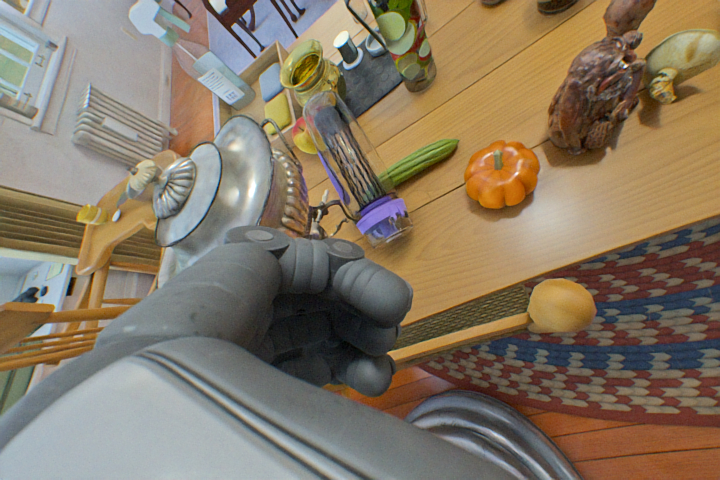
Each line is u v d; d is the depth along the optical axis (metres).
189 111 2.807
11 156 1.831
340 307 0.121
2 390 1.439
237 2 1.868
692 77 0.352
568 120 0.327
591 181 0.362
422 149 0.455
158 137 2.566
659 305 0.847
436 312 0.398
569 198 0.366
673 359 0.805
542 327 0.223
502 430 0.763
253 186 0.314
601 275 0.921
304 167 0.632
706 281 0.824
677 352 0.806
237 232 0.088
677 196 0.322
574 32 0.434
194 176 0.290
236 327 0.057
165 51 3.397
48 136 2.030
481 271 0.386
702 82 0.346
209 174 0.295
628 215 0.335
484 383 0.973
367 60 0.635
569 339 0.908
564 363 0.896
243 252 0.076
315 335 0.129
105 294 1.883
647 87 0.366
